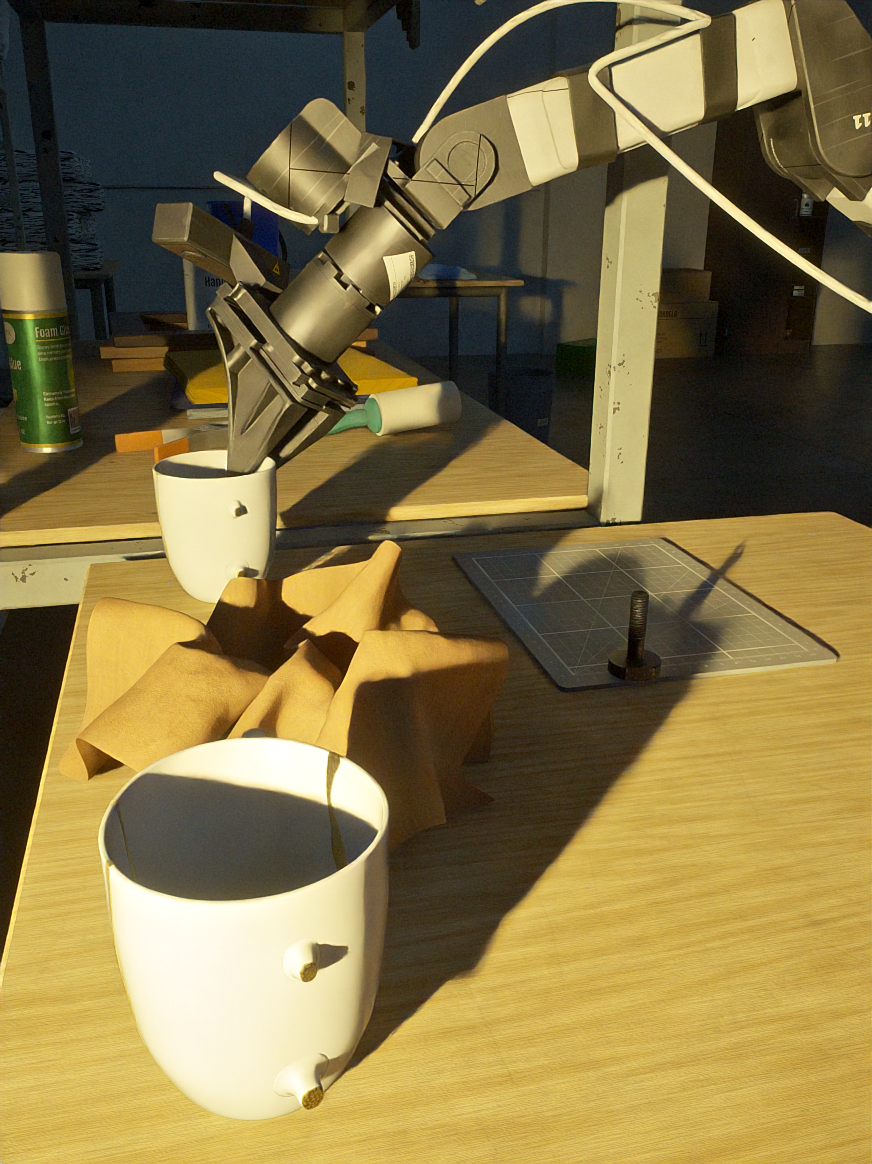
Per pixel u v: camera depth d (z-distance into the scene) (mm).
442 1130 297
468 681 461
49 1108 304
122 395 1438
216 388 1271
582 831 440
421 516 916
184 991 261
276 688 442
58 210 1938
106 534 854
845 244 8110
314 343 674
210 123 6733
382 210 645
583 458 4537
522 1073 317
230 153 6823
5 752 2080
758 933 378
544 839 434
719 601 689
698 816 451
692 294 7483
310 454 1101
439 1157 289
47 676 2417
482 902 394
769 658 602
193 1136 295
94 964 361
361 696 427
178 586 720
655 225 834
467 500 931
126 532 858
